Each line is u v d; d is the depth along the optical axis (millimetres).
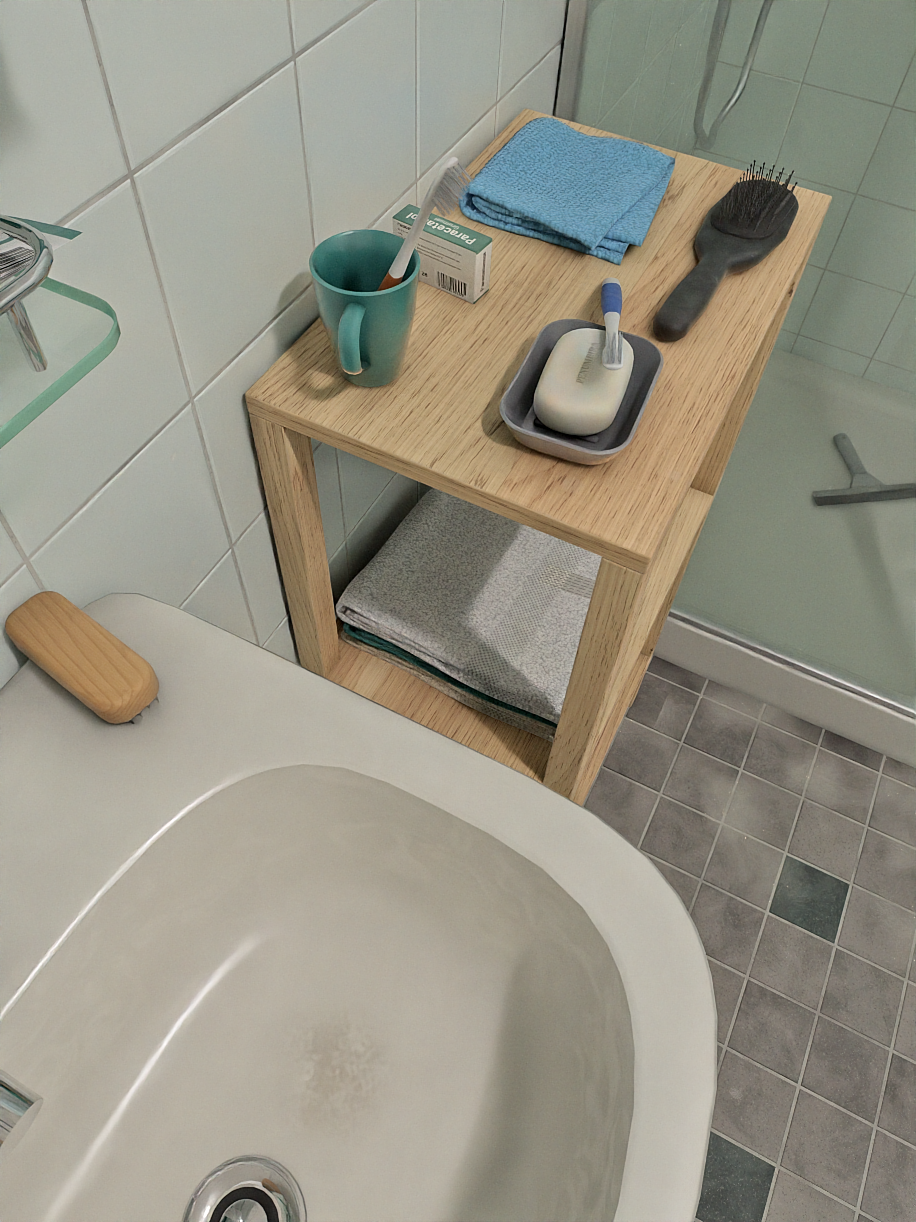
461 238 655
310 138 583
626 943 443
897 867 1350
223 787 486
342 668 913
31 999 431
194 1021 538
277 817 530
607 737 1281
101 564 563
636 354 635
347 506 874
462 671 857
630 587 577
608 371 585
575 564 927
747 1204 1099
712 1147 1132
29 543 498
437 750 499
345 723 507
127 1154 500
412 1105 520
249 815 516
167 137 470
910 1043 1210
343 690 519
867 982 1253
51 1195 482
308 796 520
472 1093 522
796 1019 1222
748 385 935
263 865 555
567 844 471
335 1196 495
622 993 437
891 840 1374
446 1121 515
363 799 513
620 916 450
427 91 695
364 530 939
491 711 886
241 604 755
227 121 506
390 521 998
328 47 562
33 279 283
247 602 767
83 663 484
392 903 566
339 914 572
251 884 558
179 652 530
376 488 923
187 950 540
